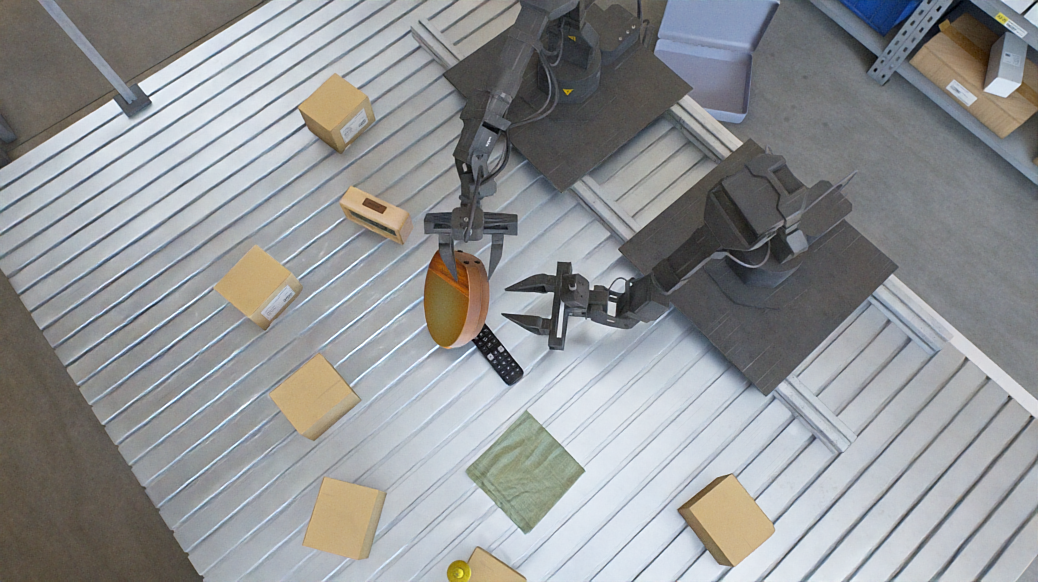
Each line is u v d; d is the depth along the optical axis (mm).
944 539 1164
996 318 2241
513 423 1230
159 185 1408
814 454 1214
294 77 1503
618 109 1417
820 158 2456
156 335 1294
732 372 1267
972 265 2308
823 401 1248
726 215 931
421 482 1198
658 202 1392
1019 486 1194
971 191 2408
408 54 1531
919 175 2431
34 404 2146
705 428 1231
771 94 2554
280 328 1299
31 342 2218
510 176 1428
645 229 1320
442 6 1572
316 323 1311
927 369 1269
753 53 2620
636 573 1157
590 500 1187
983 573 1152
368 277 1335
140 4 2709
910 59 2464
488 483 1193
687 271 1011
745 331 1247
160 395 1254
